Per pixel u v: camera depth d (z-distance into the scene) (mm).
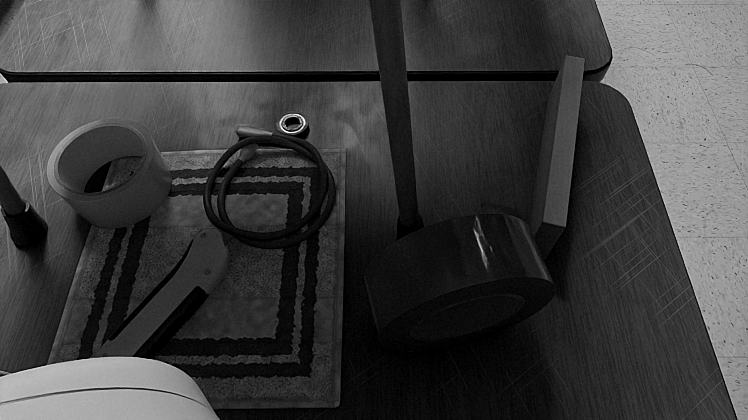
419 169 518
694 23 1728
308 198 496
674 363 416
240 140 540
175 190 503
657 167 1422
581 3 650
